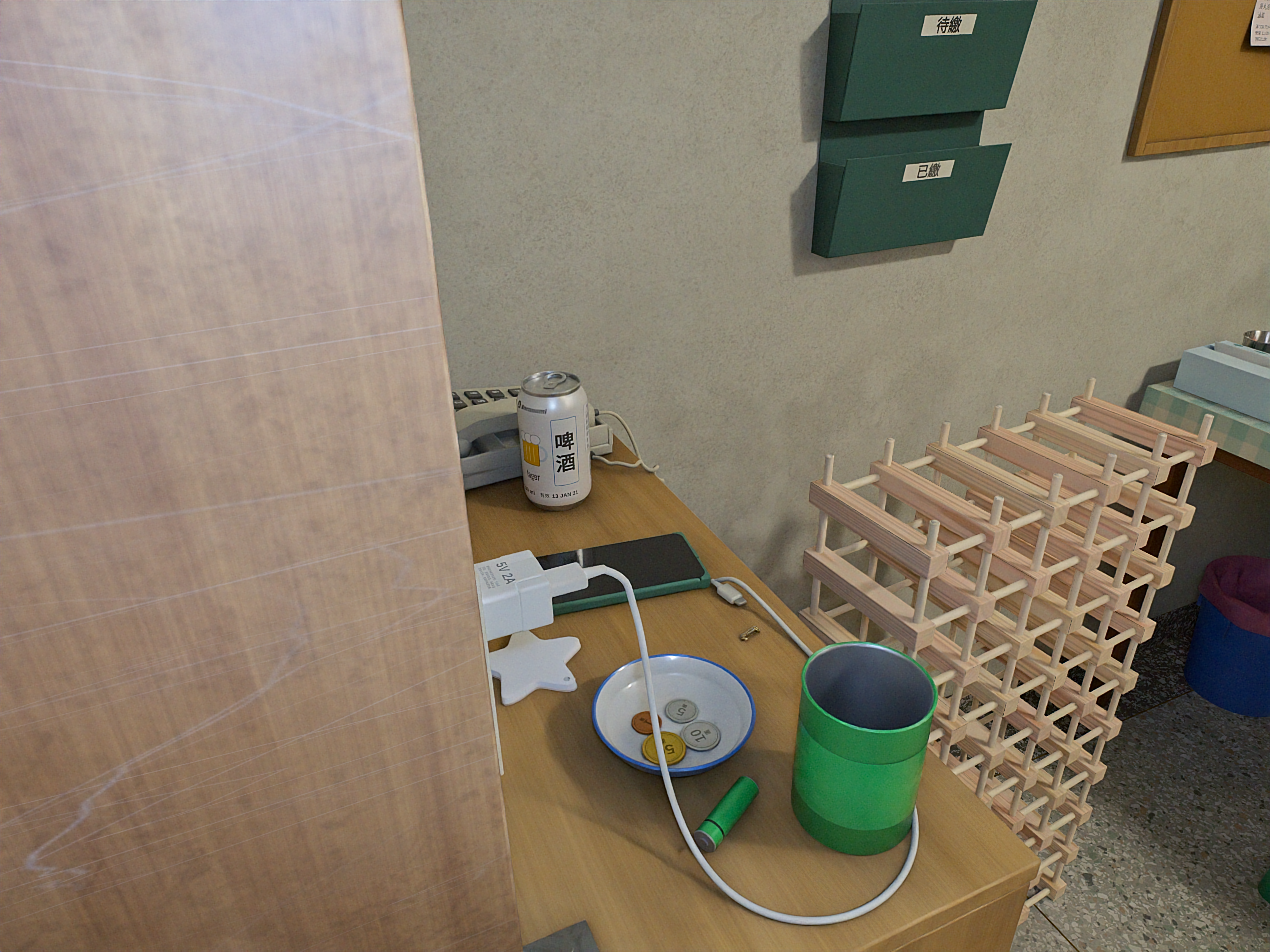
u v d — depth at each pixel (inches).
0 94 4.16
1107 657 46.60
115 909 6.47
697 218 42.79
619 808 20.14
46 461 4.95
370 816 7.10
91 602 5.40
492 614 16.30
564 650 24.78
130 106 4.39
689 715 22.45
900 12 39.81
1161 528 65.56
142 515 5.30
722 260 44.40
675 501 32.62
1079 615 42.85
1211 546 77.88
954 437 57.49
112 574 5.38
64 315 4.67
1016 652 41.36
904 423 54.98
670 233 42.54
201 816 6.42
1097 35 47.99
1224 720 73.07
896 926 17.43
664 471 48.76
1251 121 55.39
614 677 22.78
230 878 6.79
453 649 6.71
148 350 4.92
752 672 24.16
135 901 6.51
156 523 5.36
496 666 24.24
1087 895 59.07
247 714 6.21
